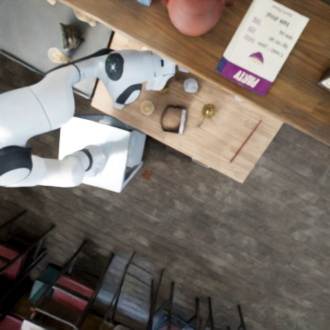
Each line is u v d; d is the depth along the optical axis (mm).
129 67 487
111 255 2177
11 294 2210
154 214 1961
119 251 2148
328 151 1608
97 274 2285
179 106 820
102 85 829
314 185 1703
